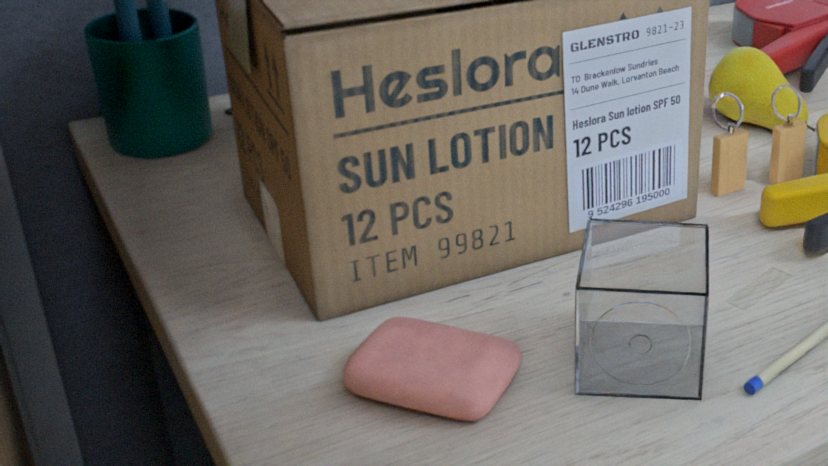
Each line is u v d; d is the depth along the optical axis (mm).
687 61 793
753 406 670
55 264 992
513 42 710
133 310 1051
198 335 698
